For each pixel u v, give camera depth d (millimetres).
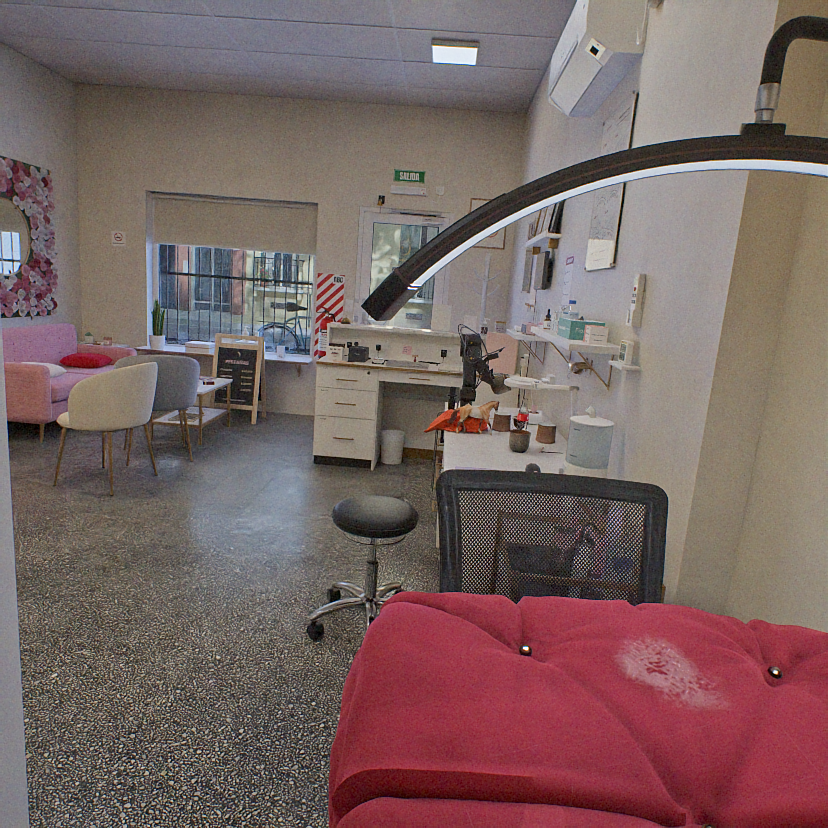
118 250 6130
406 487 4319
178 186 5981
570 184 558
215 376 5789
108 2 3976
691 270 1510
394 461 4839
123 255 6137
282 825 1586
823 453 1129
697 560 1422
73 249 6049
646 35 2063
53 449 4555
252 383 5783
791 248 1280
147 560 2954
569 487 1203
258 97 5787
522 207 573
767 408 1334
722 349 1327
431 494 4213
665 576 1510
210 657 2252
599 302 2388
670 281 1646
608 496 1193
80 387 3576
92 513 3454
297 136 5835
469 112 5716
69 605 2518
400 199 5897
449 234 595
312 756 1823
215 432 5389
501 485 1195
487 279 5697
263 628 2462
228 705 2010
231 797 1659
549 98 2836
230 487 4044
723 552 1415
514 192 576
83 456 4446
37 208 5388
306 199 5942
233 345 5782
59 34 4612
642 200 1952
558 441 2729
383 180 5872
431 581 2966
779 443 1276
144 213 6047
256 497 3899
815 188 1225
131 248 6120
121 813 1585
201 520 3475
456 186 5848
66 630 2347
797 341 1243
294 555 3129
